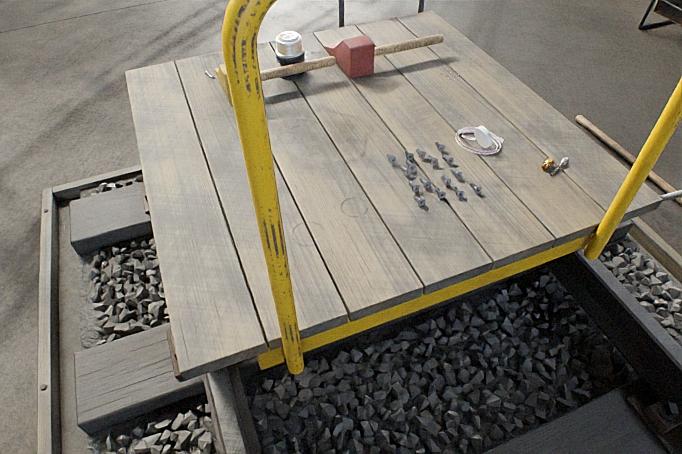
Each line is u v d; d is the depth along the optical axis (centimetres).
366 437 118.0
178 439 117.7
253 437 111.2
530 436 113.3
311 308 89.9
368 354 133.5
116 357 128.4
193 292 92.6
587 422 115.2
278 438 120.0
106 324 139.4
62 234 177.9
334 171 115.9
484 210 106.6
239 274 95.4
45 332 143.9
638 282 150.3
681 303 143.1
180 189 112.3
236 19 40.3
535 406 124.1
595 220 104.2
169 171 116.7
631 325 124.0
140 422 122.7
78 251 159.8
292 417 121.4
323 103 135.5
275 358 92.5
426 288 93.8
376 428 120.5
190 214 106.7
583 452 110.5
